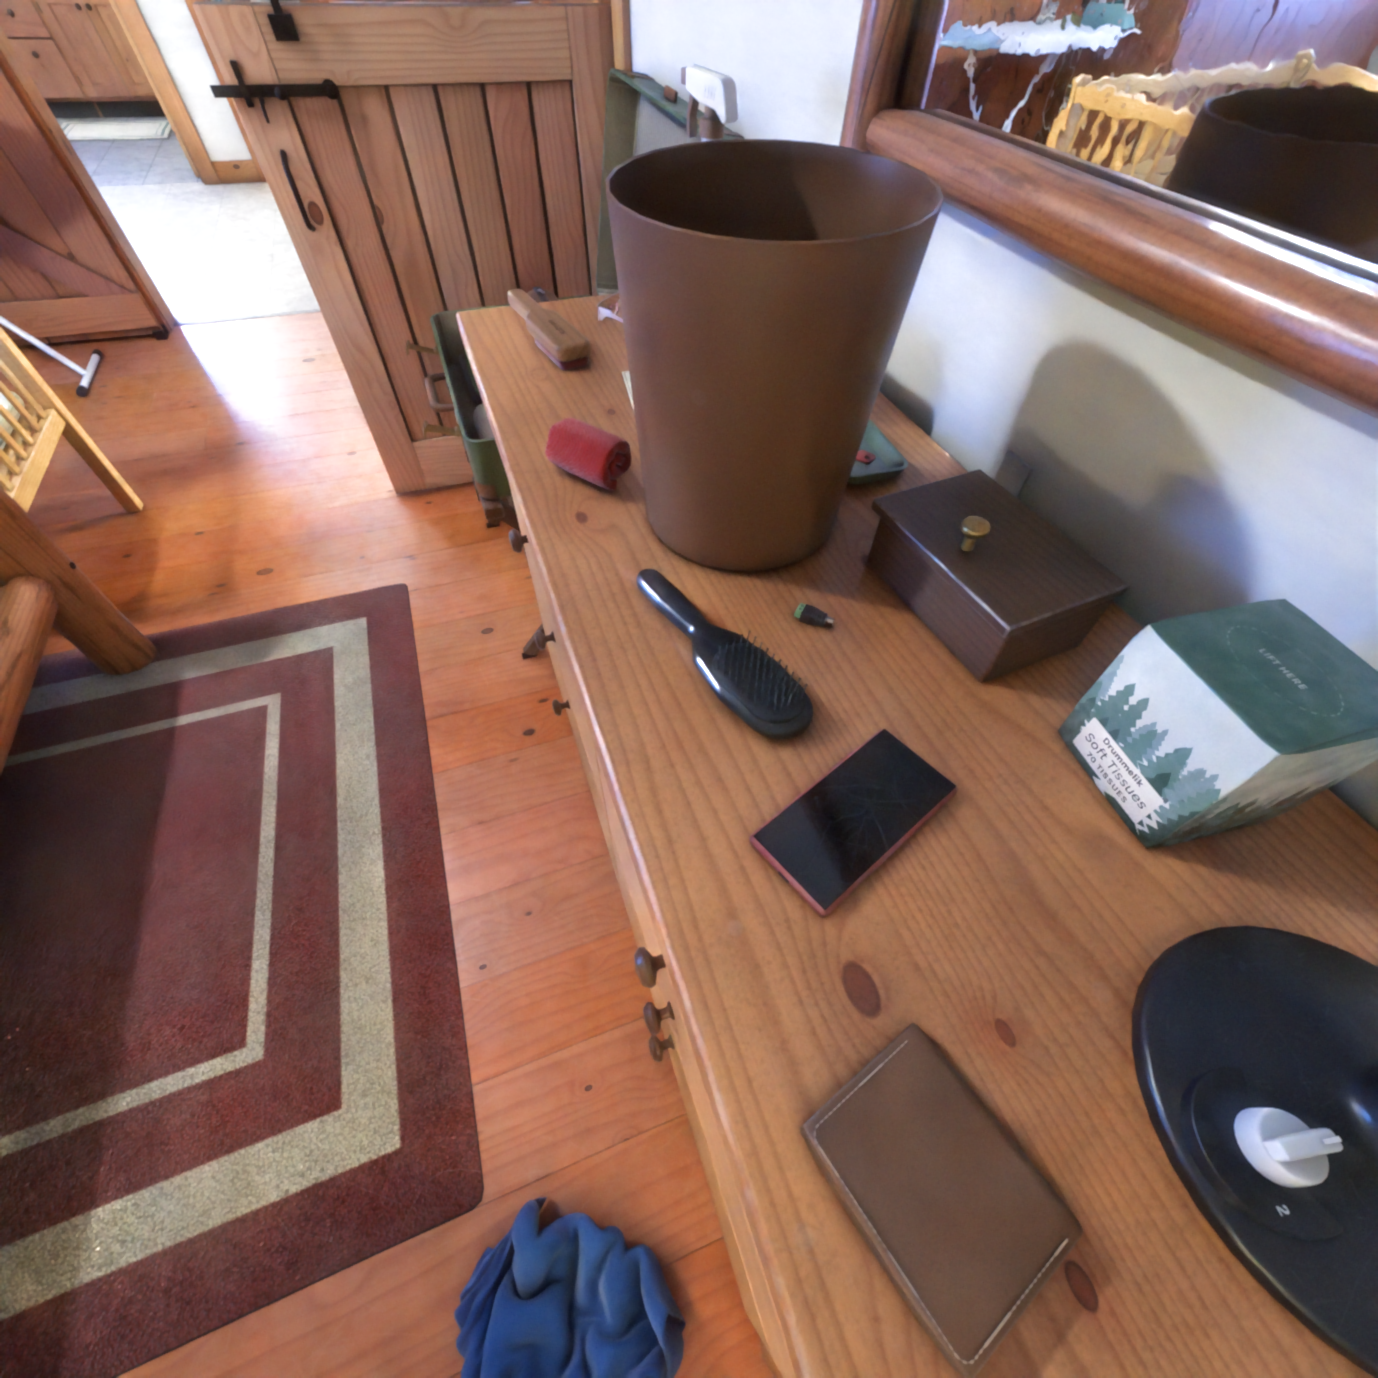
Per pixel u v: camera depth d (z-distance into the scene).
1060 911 0.433
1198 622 0.427
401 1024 1.158
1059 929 0.426
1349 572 0.467
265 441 2.347
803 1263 0.322
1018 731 0.526
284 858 1.350
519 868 1.348
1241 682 0.395
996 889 0.442
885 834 0.455
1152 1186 0.344
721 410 0.500
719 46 1.089
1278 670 0.402
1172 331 0.535
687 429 0.527
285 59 1.368
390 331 1.793
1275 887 0.447
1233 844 0.467
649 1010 0.708
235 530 2.028
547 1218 1.000
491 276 1.768
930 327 0.789
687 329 0.461
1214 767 0.399
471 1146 1.051
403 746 1.528
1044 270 0.628
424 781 1.470
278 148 1.459
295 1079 1.106
